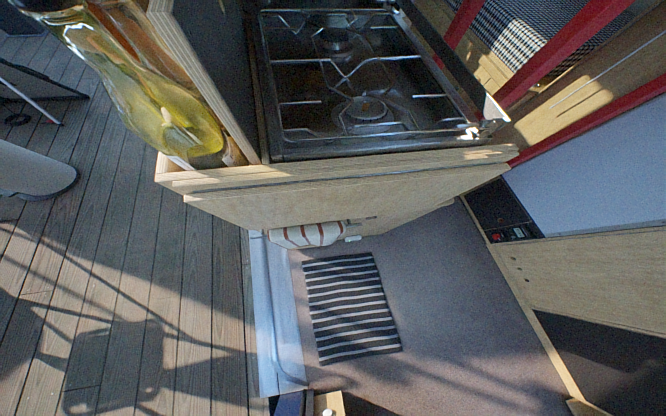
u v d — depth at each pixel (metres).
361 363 0.815
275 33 0.330
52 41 1.621
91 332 0.816
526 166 0.765
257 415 0.735
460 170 0.235
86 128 1.261
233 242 1.000
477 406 0.775
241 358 0.804
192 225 1.027
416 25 0.301
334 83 0.283
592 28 0.274
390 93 0.279
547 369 0.837
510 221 0.898
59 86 1.206
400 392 0.782
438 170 0.234
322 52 0.309
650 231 0.528
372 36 0.341
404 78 0.295
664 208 0.487
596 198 0.598
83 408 0.720
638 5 0.750
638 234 0.551
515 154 0.228
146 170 1.152
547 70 0.336
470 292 0.953
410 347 0.847
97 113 1.318
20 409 0.712
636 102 0.462
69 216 1.016
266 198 0.225
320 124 0.248
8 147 0.867
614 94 0.542
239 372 0.785
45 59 1.522
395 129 0.250
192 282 0.913
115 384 0.752
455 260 1.015
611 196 0.567
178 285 0.906
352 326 0.866
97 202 1.055
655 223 0.503
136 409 0.726
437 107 0.266
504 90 0.386
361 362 0.817
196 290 0.900
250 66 0.284
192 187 0.197
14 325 0.814
